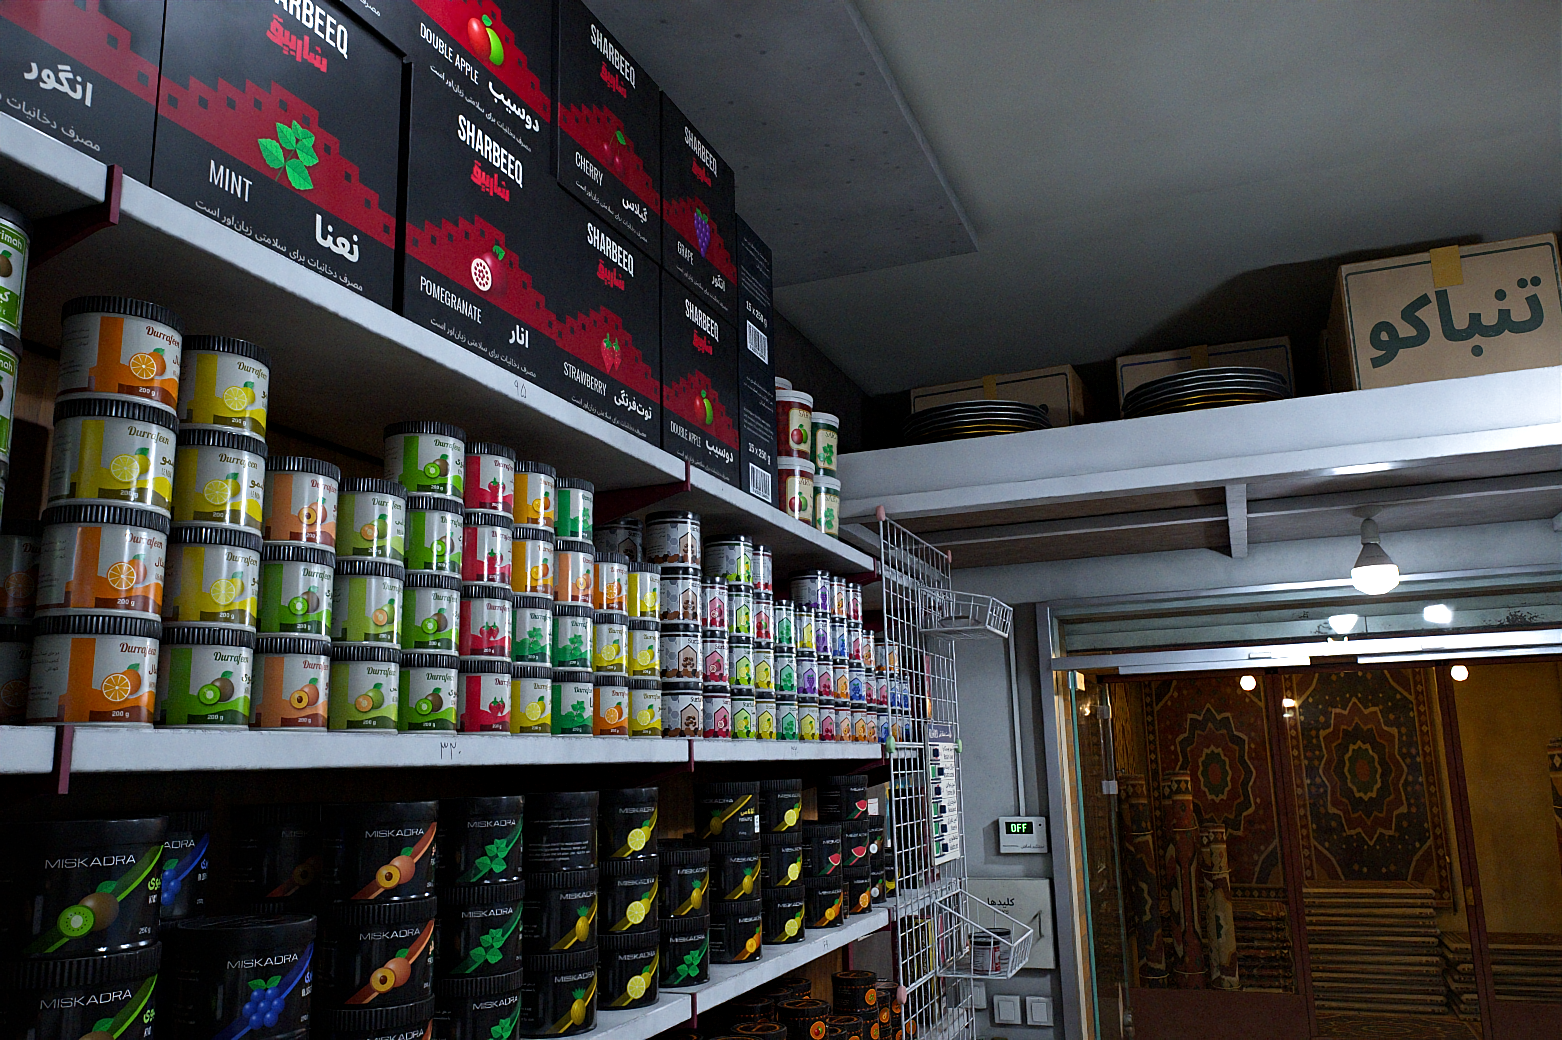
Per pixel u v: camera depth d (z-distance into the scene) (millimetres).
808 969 2648
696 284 1730
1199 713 9130
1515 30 1836
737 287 1905
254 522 902
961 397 3196
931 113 2025
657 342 1596
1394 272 2358
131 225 817
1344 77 1952
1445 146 2185
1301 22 1801
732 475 1797
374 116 1089
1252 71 1927
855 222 2337
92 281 906
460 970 1128
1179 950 7531
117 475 801
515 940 1165
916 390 3255
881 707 2500
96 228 793
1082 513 3107
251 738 857
